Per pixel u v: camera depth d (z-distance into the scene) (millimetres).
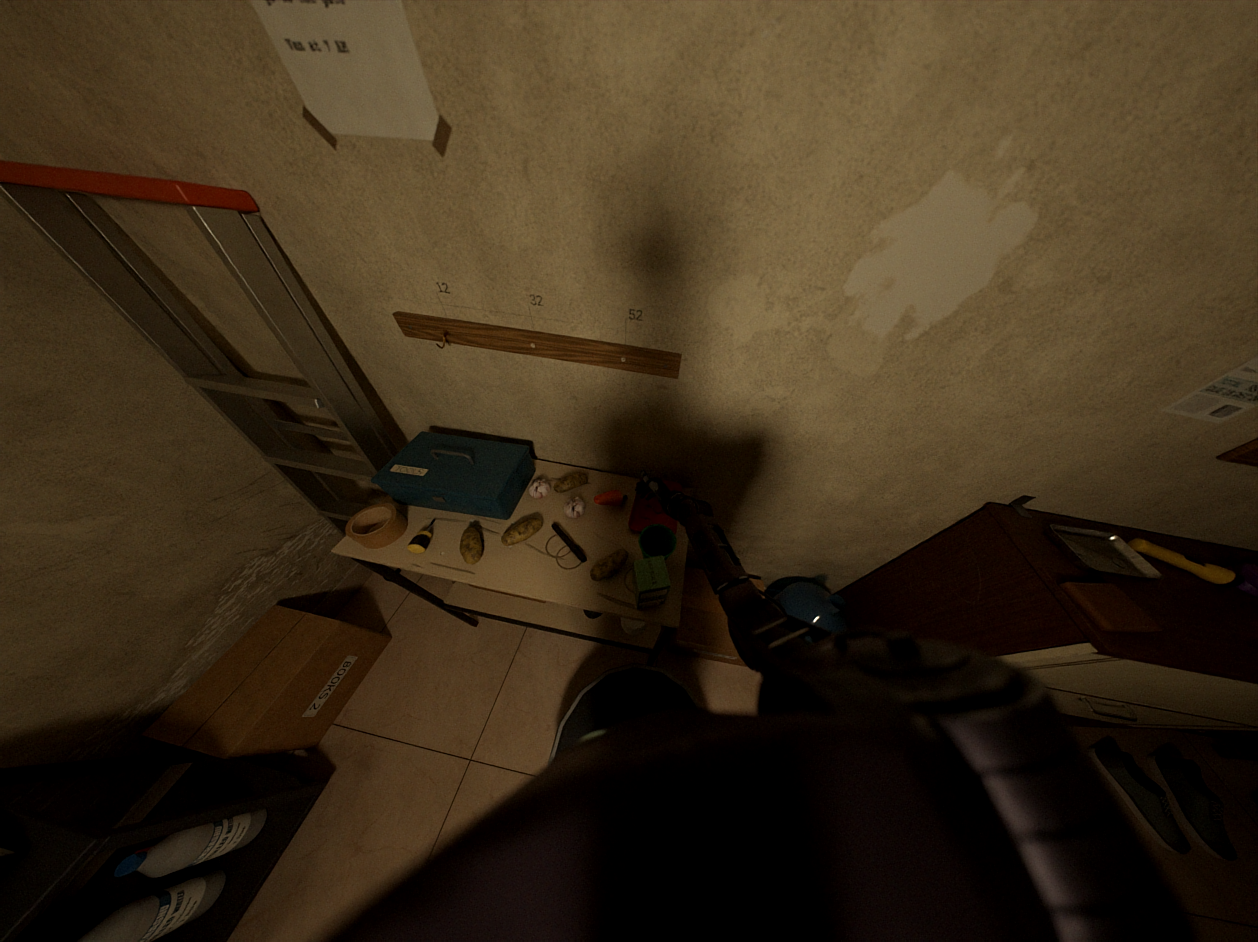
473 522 699
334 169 419
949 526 800
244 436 754
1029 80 273
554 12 290
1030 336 434
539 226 436
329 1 304
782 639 315
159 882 669
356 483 1170
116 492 637
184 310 617
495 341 580
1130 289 373
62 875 421
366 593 1242
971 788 94
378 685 1035
